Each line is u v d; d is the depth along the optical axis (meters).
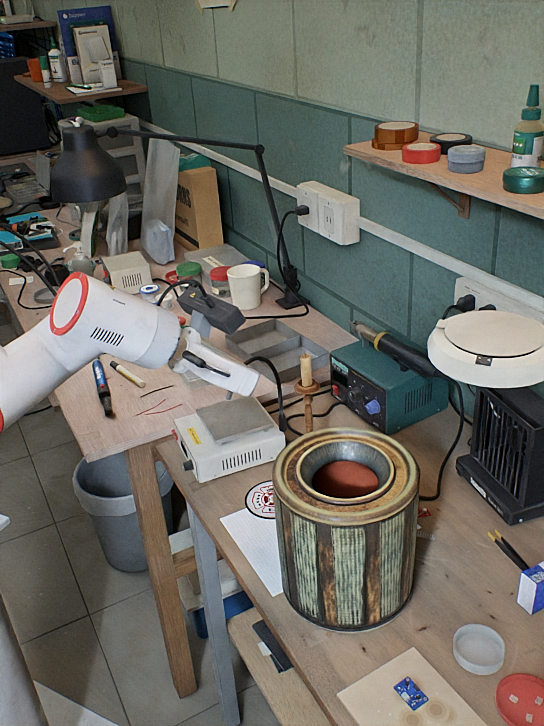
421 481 1.065
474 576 0.898
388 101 1.192
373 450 0.828
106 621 1.805
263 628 1.370
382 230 1.300
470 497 1.027
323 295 1.605
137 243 2.088
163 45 2.048
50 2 3.126
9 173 2.950
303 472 0.805
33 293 1.809
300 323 1.556
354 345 1.246
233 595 1.696
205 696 1.601
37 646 1.752
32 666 1.702
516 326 0.717
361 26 1.200
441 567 0.915
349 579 0.771
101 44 2.357
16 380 0.797
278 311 1.617
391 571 0.782
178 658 1.536
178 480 1.107
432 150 0.951
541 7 0.870
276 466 0.809
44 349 0.843
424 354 1.105
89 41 2.334
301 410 1.255
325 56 1.322
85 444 1.210
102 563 1.984
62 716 1.568
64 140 1.322
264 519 1.016
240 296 1.612
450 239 1.149
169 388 1.352
